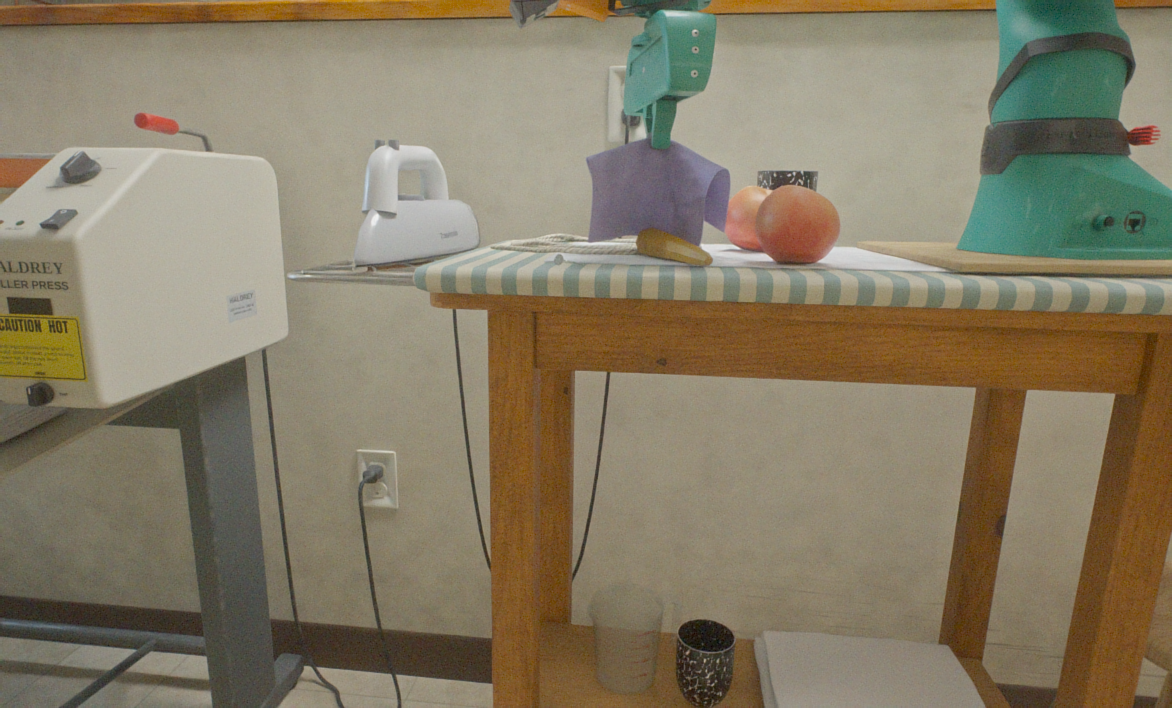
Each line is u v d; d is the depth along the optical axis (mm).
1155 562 663
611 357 697
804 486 1174
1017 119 713
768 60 1036
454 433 1230
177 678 1334
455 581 1295
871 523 1174
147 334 825
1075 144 685
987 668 1206
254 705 1177
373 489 1267
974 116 1019
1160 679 1173
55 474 1349
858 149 1048
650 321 684
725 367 685
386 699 1286
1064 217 687
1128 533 660
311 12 1089
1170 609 851
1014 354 650
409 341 1202
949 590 1031
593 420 1193
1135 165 703
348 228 1171
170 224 856
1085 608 706
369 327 1205
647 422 1182
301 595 1343
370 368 1222
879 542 1180
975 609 999
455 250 894
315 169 1155
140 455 1317
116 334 779
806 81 1036
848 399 1133
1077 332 639
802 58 1030
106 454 1326
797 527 1191
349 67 1112
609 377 1093
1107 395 1083
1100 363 642
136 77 1157
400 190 1146
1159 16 964
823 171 1061
